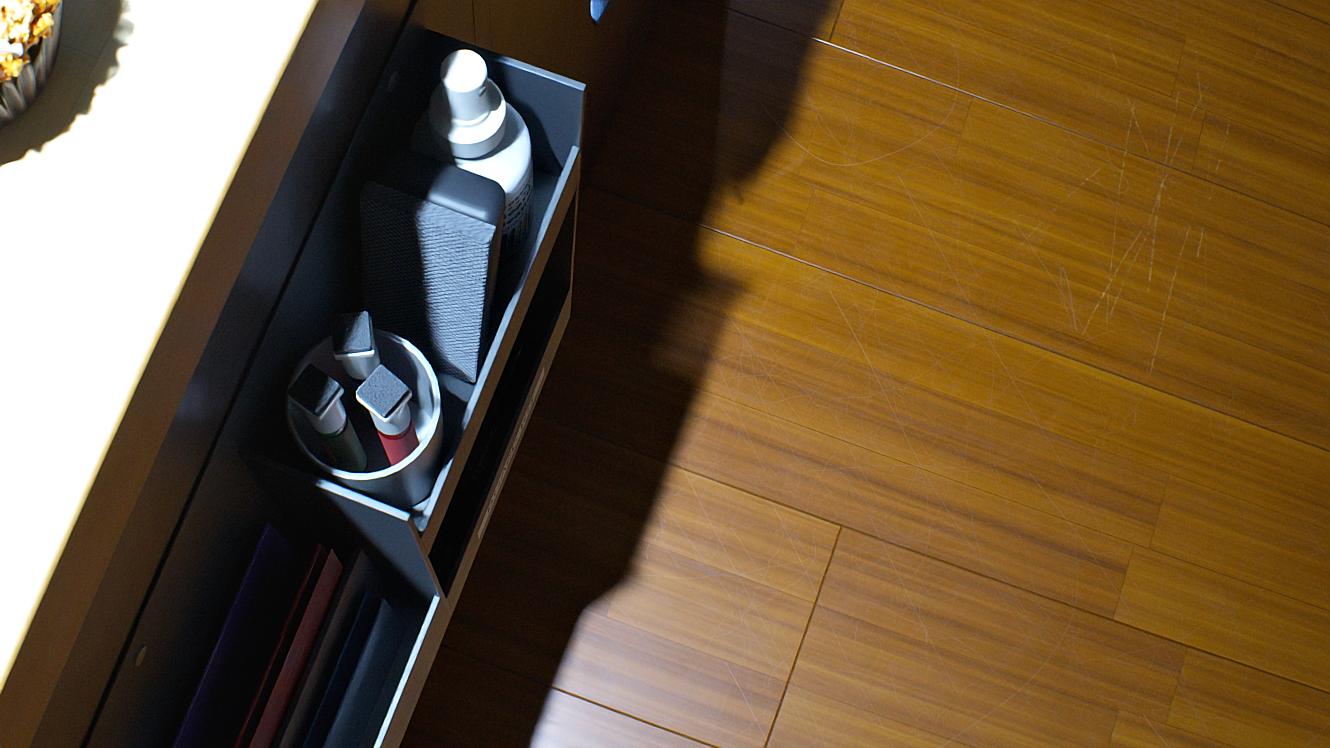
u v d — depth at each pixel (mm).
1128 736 1241
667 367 1344
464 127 589
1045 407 1334
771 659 1263
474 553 845
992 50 1446
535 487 1308
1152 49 1449
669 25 1450
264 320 552
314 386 542
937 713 1248
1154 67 1442
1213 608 1276
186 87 422
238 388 549
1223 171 1409
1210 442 1324
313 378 543
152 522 503
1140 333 1357
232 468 571
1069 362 1348
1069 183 1403
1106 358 1349
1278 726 1242
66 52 425
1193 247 1384
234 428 555
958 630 1271
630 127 1416
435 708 1247
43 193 412
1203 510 1304
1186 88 1436
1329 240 1387
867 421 1329
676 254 1377
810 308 1362
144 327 400
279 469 569
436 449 613
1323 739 1238
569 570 1286
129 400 396
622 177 1400
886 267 1375
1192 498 1308
